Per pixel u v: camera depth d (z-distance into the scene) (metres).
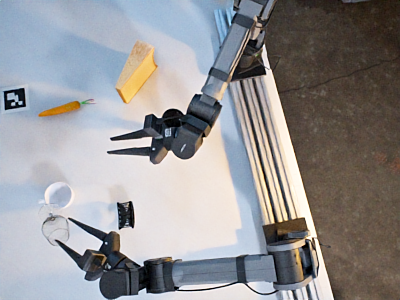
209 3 1.240
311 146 1.920
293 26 2.080
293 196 1.064
